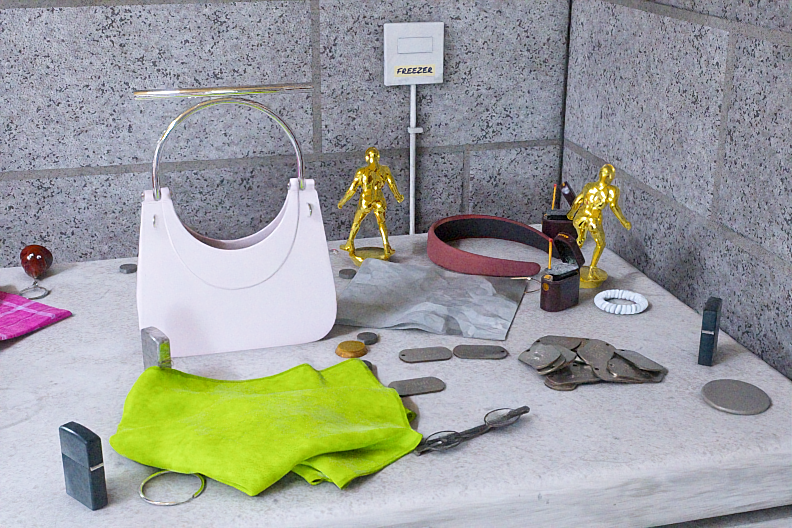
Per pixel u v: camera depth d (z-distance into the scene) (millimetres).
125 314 1082
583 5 1480
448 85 1513
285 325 1007
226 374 951
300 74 1453
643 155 1345
